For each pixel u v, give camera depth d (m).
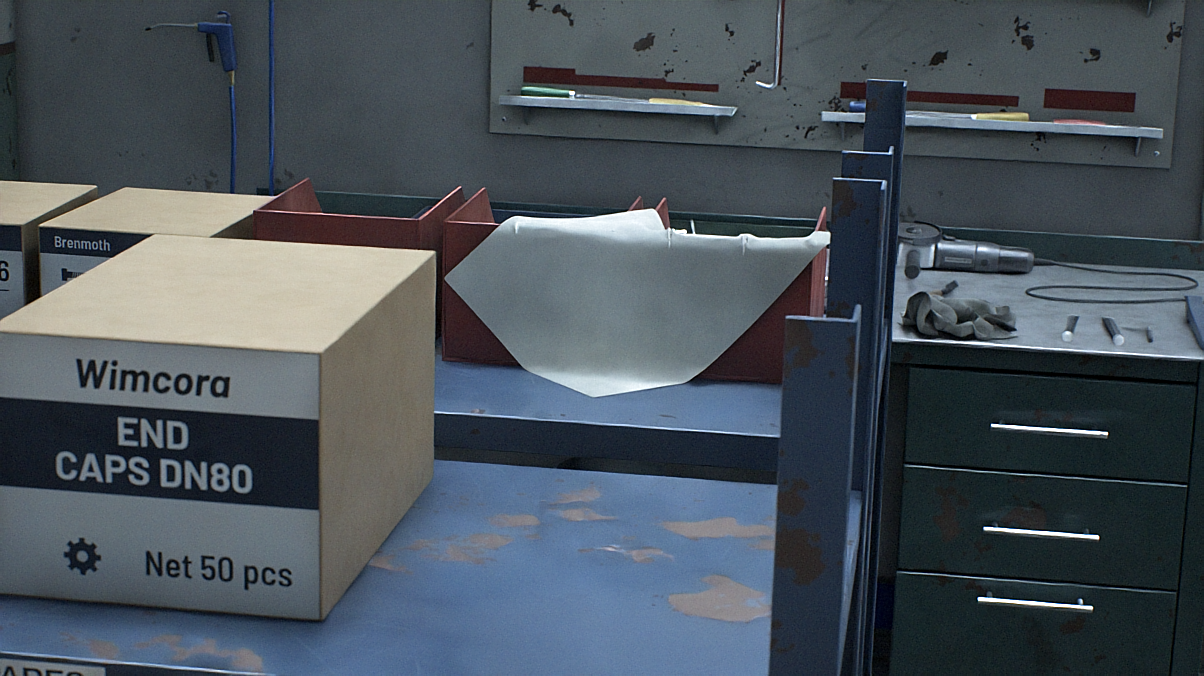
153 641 1.348
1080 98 4.598
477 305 1.979
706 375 1.968
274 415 1.357
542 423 1.833
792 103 4.691
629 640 1.371
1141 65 4.565
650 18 4.694
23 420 1.383
